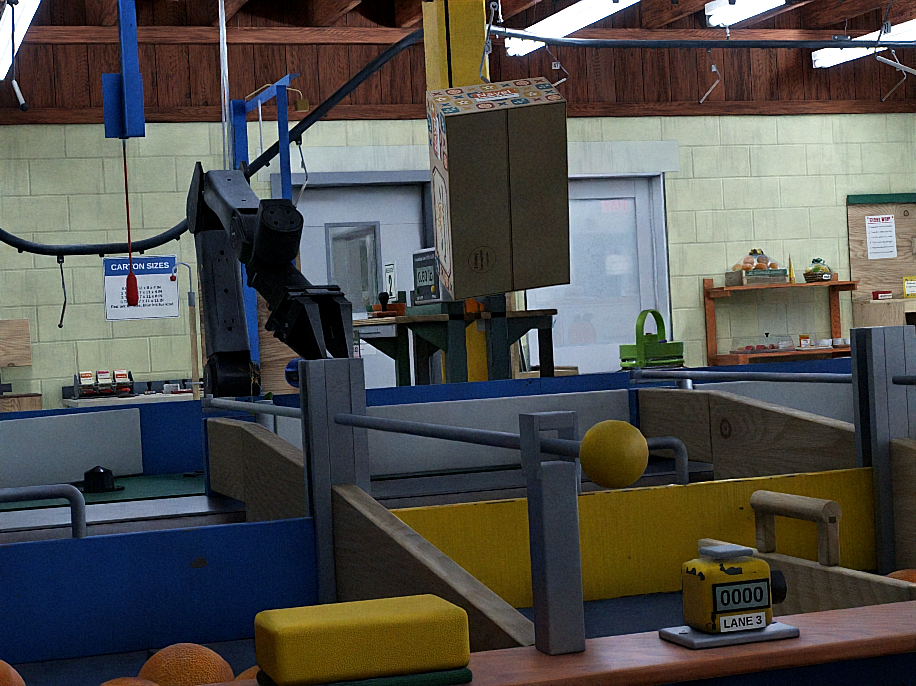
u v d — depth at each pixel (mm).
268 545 1495
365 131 10170
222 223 2528
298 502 1619
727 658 992
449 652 950
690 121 10851
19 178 9532
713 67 9184
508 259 4228
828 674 1075
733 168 10944
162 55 9851
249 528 1490
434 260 4621
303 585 1504
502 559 1564
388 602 988
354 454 1506
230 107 7528
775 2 7043
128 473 2361
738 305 10947
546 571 1021
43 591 1433
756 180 10996
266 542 1494
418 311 5063
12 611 1425
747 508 1644
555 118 4098
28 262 9543
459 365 4621
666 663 982
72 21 9691
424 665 946
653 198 10895
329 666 930
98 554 1448
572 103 10571
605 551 1596
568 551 1025
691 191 10848
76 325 9624
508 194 4157
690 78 10920
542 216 4200
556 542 1023
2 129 9505
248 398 2438
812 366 2728
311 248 10226
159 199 9778
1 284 9496
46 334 9571
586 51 10693
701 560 1046
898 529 1672
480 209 4151
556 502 1023
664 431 2157
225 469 1952
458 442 2155
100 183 9673
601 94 10723
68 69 9682
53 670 1421
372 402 2496
